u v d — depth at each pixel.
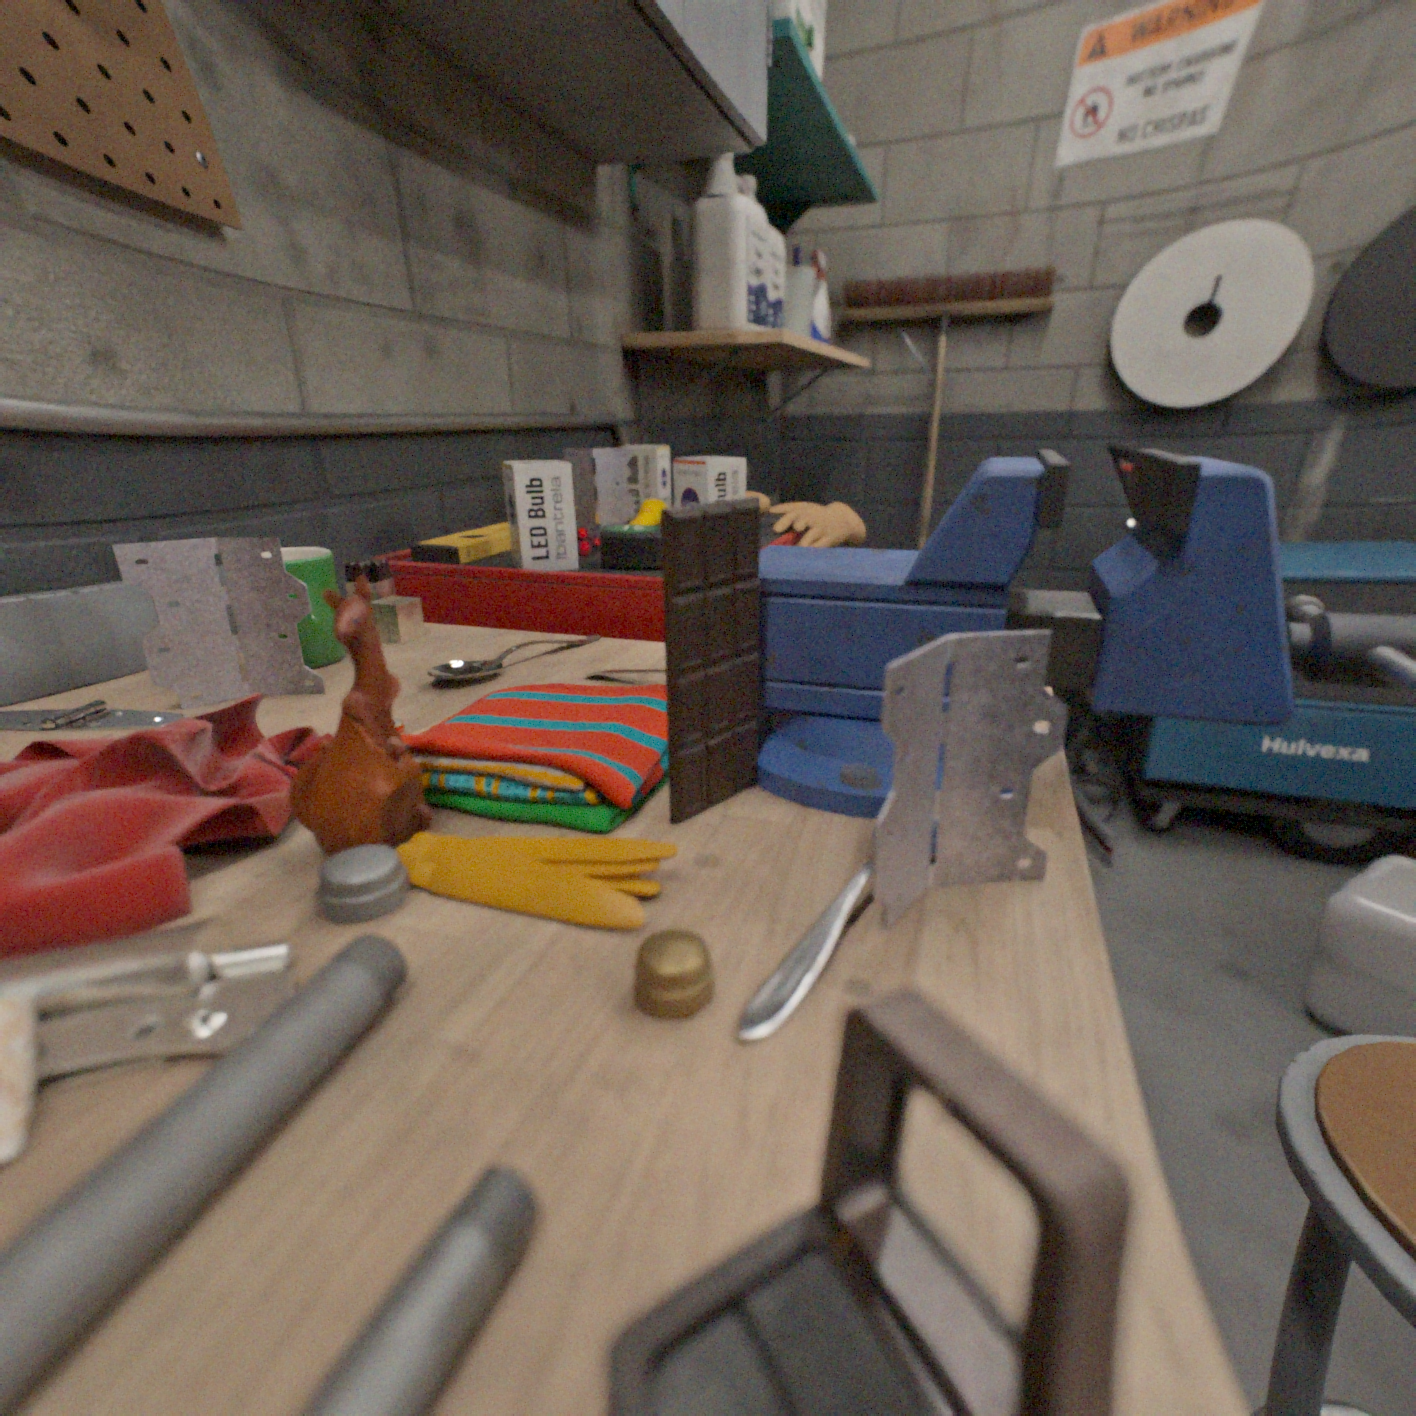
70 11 0.686
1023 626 0.458
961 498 0.426
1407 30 2.167
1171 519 0.391
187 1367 0.214
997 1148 0.159
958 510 0.426
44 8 0.675
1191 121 2.264
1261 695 0.415
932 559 0.437
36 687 0.653
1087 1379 0.159
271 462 0.843
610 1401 0.175
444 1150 0.256
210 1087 0.249
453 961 0.340
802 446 2.795
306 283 0.870
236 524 0.811
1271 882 2.048
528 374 1.276
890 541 2.806
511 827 0.448
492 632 0.844
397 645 0.798
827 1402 0.175
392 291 0.986
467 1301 0.202
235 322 0.798
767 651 0.488
